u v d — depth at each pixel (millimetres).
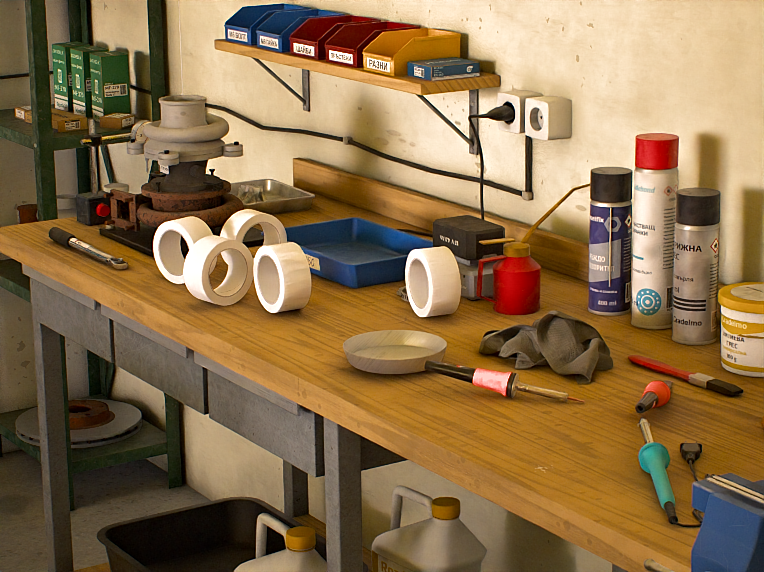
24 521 4536
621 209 2969
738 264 2941
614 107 3137
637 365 2752
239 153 3489
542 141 3315
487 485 2349
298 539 3140
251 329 2961
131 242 3489
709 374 2706
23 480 4805
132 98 4695
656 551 2088
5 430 4837
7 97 4798
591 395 2621
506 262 3015
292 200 3749
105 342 3386
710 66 2928
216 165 4369
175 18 4434
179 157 3449
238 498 3923
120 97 4557
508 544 3589
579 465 2353
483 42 3419
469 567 3288
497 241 3005
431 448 2446
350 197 3822
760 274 2903
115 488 4741
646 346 2844
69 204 4682
